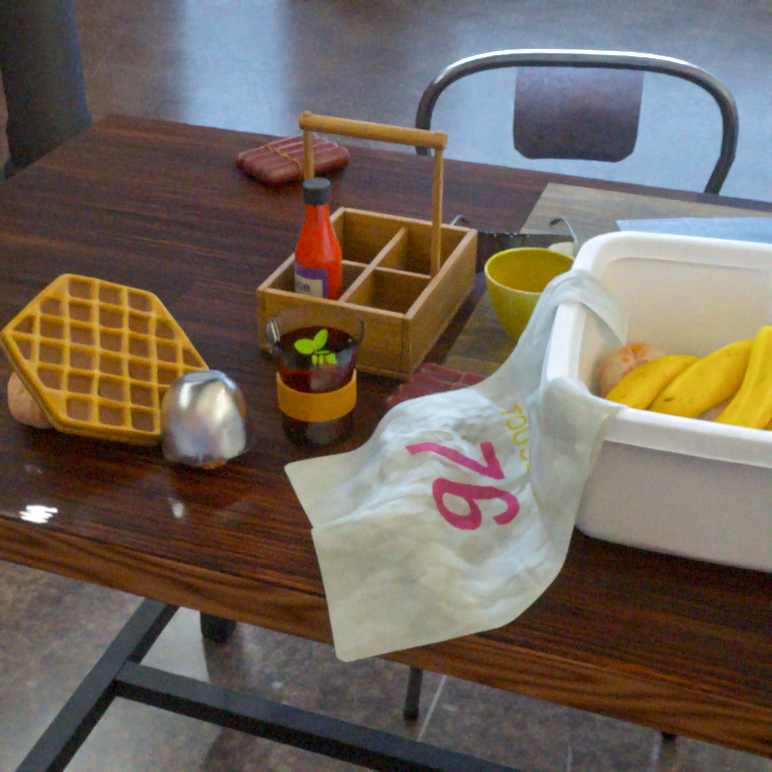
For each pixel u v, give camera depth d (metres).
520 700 2.021
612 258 1.093
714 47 5.096
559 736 1.956
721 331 1.119
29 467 1.043
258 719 1.676
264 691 2.036
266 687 2.043
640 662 0.852
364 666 2.085
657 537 0.925
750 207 1.509
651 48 5.081
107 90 4.605
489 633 0.875
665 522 0.914
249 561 0.941
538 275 1.254
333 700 2.019
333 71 4.808
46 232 1.440
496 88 4.642
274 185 1.550
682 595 0.910
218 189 1.550
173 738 1.950
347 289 1.258
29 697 2.022
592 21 5.416
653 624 0.884
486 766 1.608
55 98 3.589
